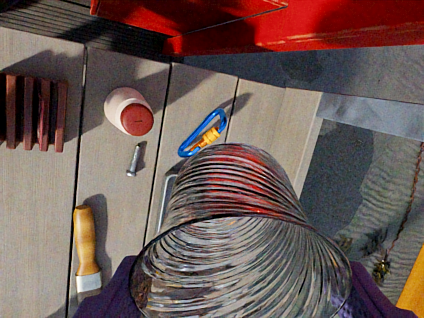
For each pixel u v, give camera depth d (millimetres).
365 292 112
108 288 118
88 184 446
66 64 384
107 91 413
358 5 341
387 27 309
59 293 488
